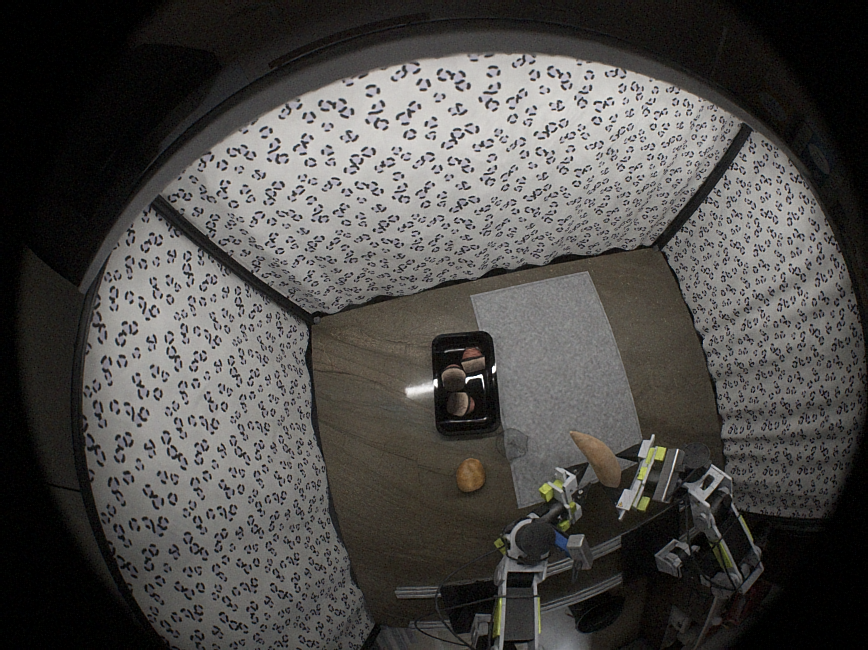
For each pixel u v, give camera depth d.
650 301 0.736
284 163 0.324
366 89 0.251
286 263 0.541
